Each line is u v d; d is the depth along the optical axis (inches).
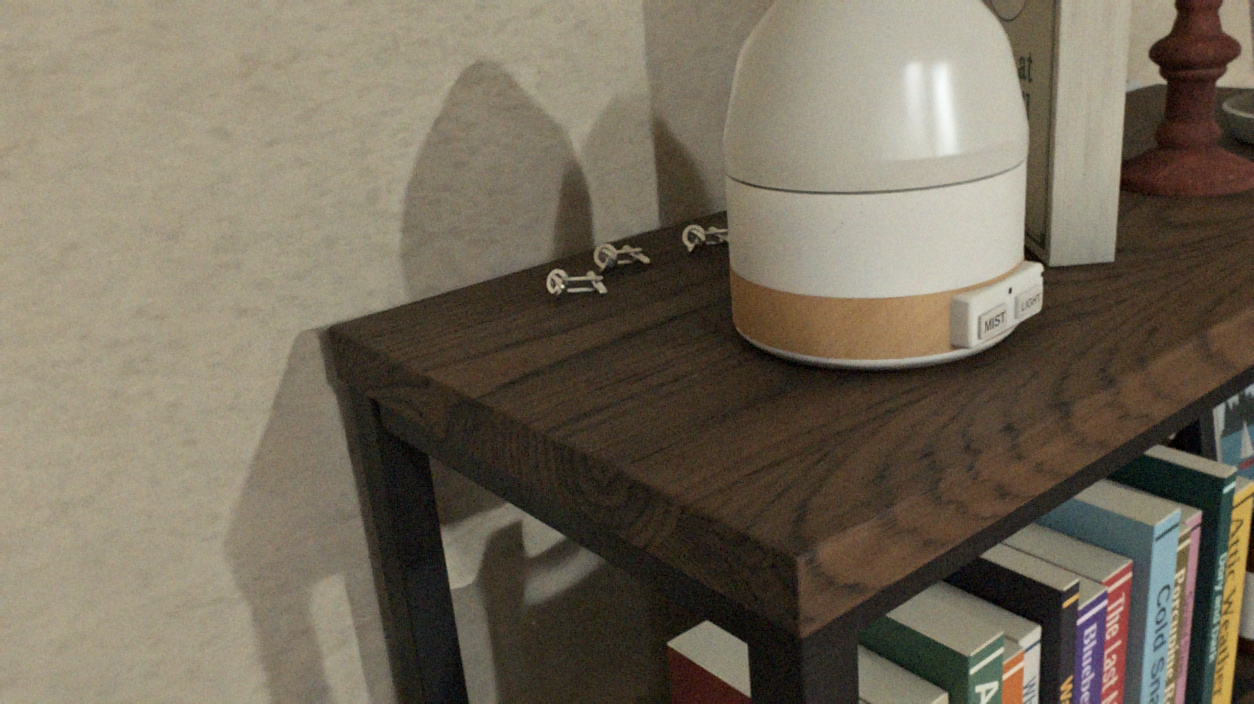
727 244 24.07
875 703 17.48
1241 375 19.21
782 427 15.60
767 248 17.04
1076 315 18.61
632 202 26.80
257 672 23.46
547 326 20.36
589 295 21.83
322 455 23.26
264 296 21.75
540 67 24.41
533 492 17.47
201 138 20.37
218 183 20.74
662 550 14.57
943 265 16.28
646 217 27.16
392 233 23.12
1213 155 25.05
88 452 20.38
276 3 20.66
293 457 22.87
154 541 21.50
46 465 19.99
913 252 16.15
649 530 14.68
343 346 21.07
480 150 23.95
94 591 21.01
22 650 20.45
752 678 14.10
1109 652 20.78
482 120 23.82
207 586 22.36
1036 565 19.19
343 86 21.79
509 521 26.65
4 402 19.35
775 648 13.55
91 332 19.96
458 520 25.74
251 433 22.21
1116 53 19.61
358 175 22.38
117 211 19.78
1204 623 22.64
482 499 26.02
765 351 17.95
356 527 24.14
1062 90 19.84
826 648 13.43
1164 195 24.87
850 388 16.63
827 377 17.09
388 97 22.41
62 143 19.01
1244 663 28.46
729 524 13.34
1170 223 22.94
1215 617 22.67
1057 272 20.71
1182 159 25.06
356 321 21.57
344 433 23.46
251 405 22.08
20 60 18.36
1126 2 19.31
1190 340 17.25
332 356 22.90
